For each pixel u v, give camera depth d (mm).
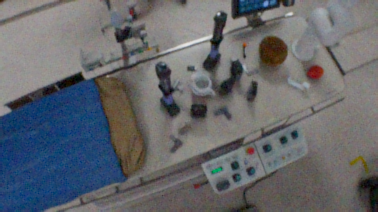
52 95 1188
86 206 1833
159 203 1852
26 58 2267
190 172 1407
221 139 1198
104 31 1067
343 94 2140
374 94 2142
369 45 2332
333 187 1869
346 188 1861
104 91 1199
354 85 2172
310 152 1971
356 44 2329
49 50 2290
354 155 1952
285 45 1242
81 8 2452
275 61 1242
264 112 1241
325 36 1047
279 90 1279
